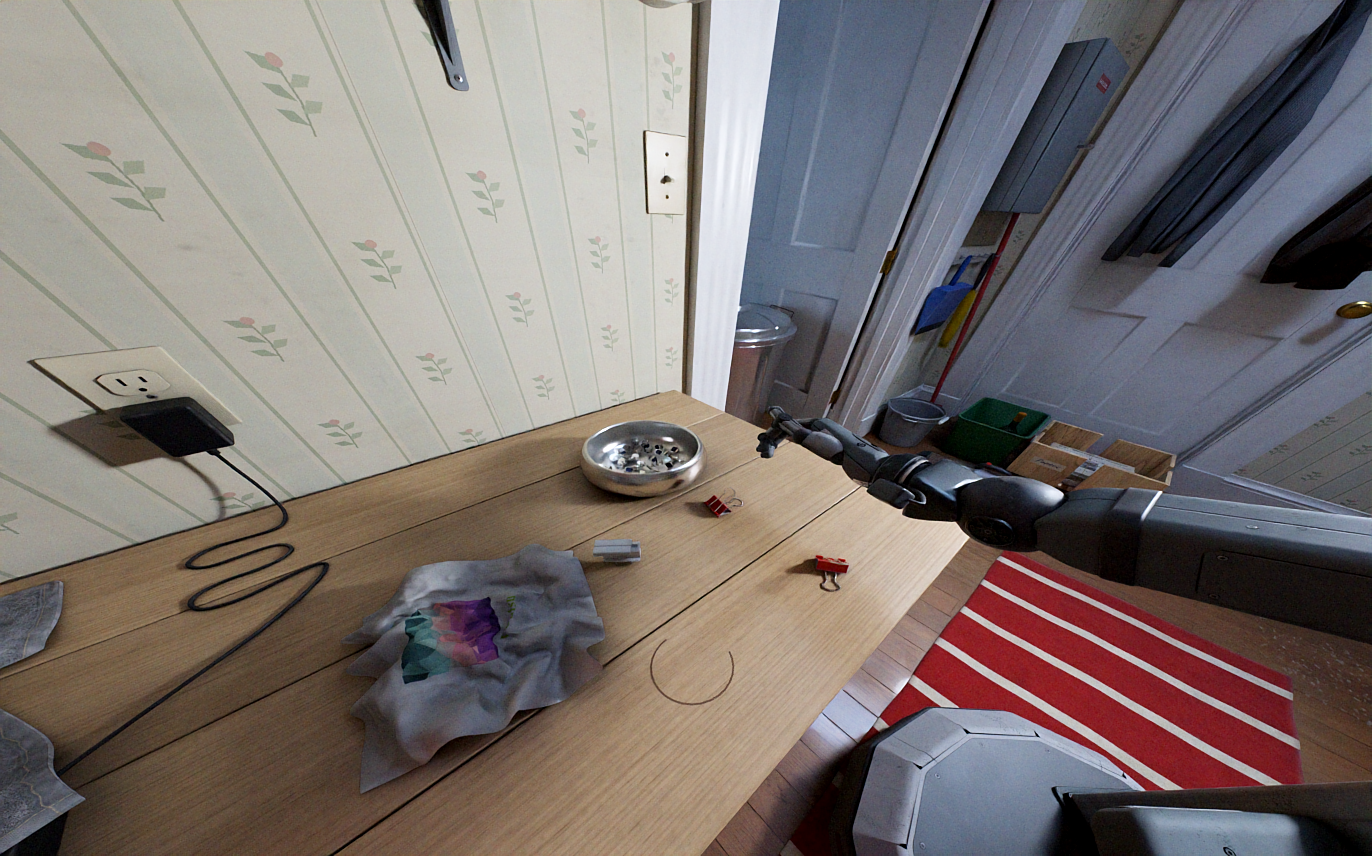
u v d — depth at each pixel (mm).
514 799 263
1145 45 1202
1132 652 1057
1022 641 1070
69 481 382
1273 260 1260
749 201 668
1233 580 207
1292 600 194
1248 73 1158
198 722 291
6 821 225
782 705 320
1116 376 1697
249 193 345
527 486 540
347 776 269
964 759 649
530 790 267
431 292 475
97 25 264
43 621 345
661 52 474
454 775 272
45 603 361
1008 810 596
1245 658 1058
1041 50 942
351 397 489
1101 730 892
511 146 439
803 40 1224
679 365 834
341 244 401
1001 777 631
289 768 271
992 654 1034
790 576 430
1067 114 1064
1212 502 235
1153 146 1334
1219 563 208
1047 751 664
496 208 465
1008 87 1001
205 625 354
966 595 1194
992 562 1312
